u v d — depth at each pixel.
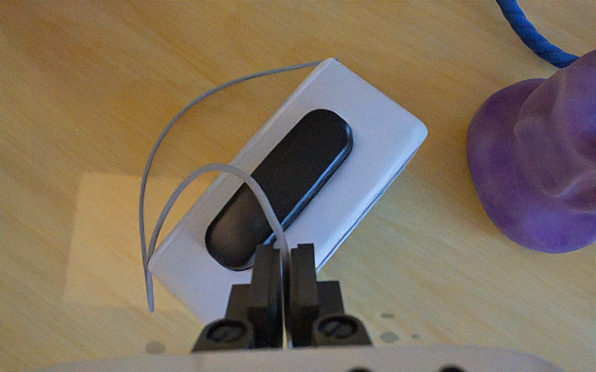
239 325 0.122
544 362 0.083
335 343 0.112
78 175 0.318
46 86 0.327
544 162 0.230
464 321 0.297
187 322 0.302
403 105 0.318
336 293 0.144
